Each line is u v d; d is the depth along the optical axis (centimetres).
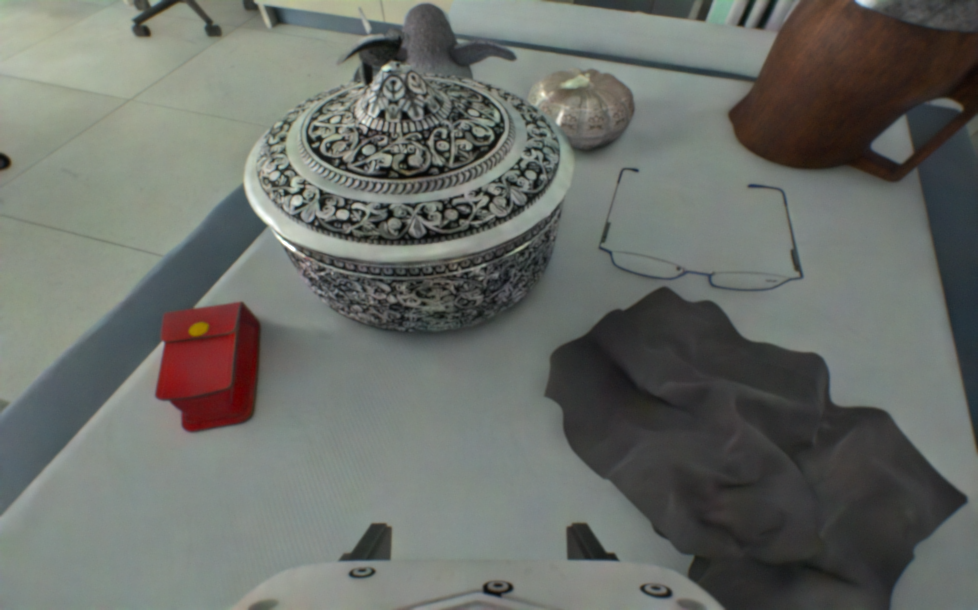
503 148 26.6
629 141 48.2
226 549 26.4
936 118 51.9
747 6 80.3
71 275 123.0
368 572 11.6
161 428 30.5
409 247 24.8
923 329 35.2
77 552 26.3
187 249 40.1
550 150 27.9
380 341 34.3
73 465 29.1
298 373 32.8
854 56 35.4
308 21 199.3
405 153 25.3
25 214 135.9
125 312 36.5
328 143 26.2
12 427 31.0
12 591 25.3
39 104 168.0
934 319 35.7
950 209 43.3
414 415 31.1
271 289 37.1
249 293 36.8
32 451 30.0
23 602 25.0
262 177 26.9
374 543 16.8
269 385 32.3
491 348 34.1
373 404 31.5
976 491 28.5
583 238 40.4
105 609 24.8
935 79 35.4
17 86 174.7
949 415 31.3
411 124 25.4
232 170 147.6
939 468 29.3
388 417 30.9
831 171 45.7
